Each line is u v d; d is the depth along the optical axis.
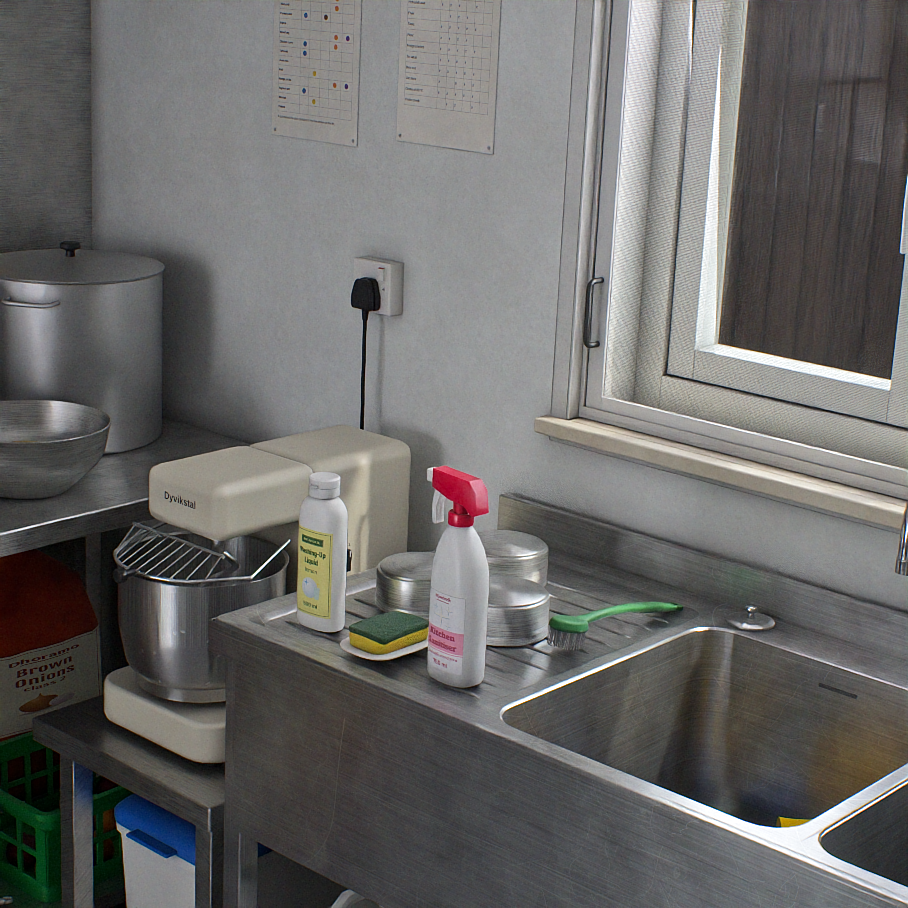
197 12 3.268
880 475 2.533
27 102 3.410
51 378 3.159
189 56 3.303
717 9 2.588
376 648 2.390
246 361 3.342
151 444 3.308
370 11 2.985
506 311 2.899
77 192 3.538
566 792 2.118
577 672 2.387
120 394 3.211
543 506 2.882
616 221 2.768
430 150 2.949
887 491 2.525
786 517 2.611
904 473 2.508
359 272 3.058
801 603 2.580
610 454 2.809
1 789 3.340
